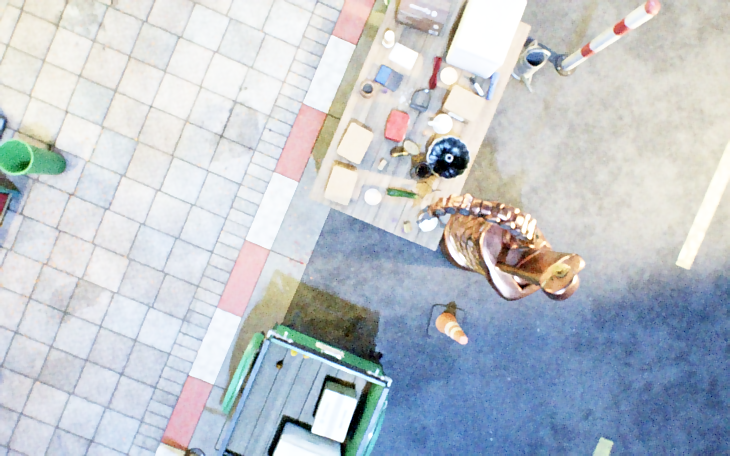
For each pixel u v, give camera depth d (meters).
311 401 2.699
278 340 2.326
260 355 2.319
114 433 3.090
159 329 3.081
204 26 3.034
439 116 2.238
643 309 3.200
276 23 3.051
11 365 3.050
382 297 3.129
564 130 3.143
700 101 3.173
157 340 3.082
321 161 3.086
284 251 3.094
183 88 3.041
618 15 3.134
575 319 3.183
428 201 2.339
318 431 2.546
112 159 3.037
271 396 2.689
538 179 3.146
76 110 3.018
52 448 3.077
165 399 3.095
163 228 3.064
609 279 3.185
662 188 3.180
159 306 3.076
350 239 3.109
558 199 3.155
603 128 3.152
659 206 3.183
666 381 3.221
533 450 3.200
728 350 3.232
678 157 3.178
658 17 3.145
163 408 3.097
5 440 3.064
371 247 3.116
